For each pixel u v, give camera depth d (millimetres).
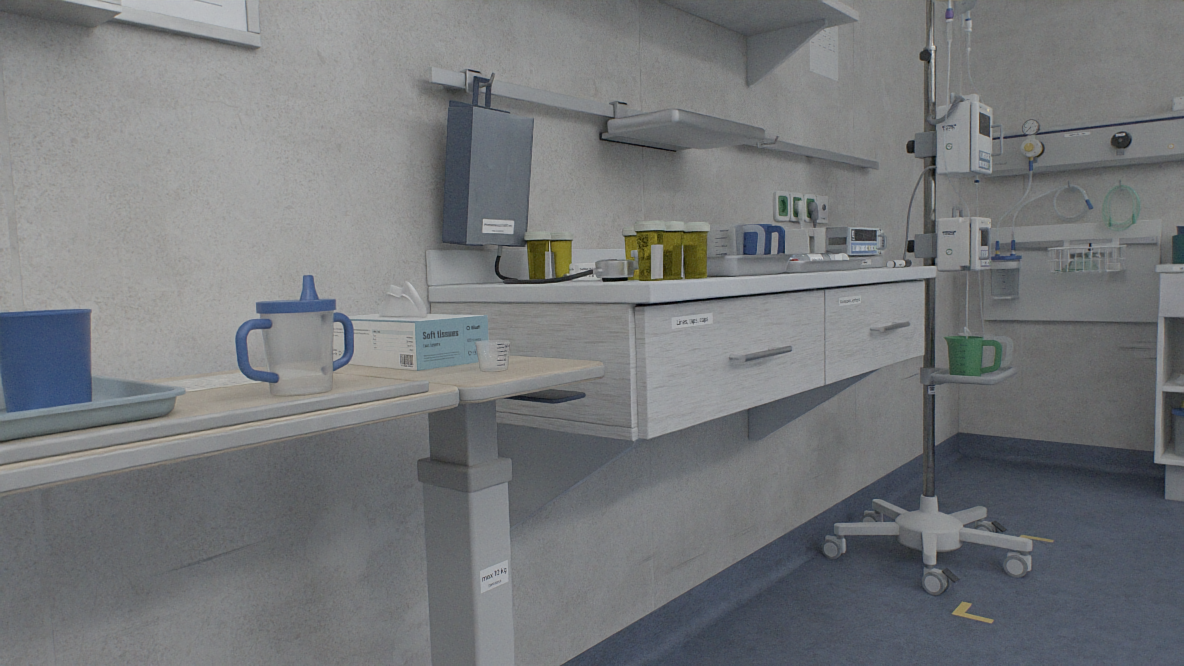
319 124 1209
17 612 934
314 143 1204
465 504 1053
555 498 1349
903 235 3122
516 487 1400
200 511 1091
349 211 1253
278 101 1159
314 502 1221
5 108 911
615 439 1251
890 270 1751
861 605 2142
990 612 2075
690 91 1967
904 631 1985
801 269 1502
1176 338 3187
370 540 1300
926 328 2400
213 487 1103
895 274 1775
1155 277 3199
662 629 1936
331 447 1241
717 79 2059
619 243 1771
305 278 807
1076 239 3359
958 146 2248
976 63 3570
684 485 1997
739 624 2052
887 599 2174
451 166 1325
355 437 1273
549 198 1596
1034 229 3454
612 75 1736
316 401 707
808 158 2471
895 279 1776
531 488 1377
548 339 1210
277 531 1177
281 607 1185
